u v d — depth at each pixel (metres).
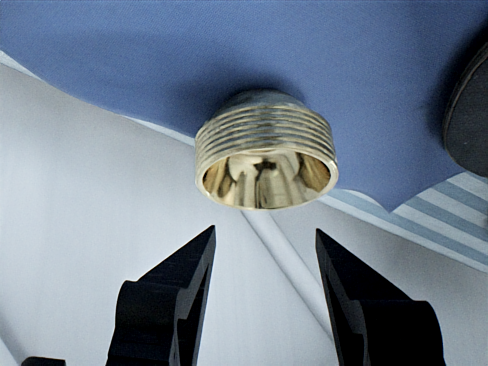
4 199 0.332
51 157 0.362
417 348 0.171
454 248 0.463
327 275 0.228
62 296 0.323
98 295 0.335
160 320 0.194
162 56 0.315
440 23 0.277
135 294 0.200
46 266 0.326
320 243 0.239
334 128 0.351
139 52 0.314
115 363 0.186
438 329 0.171
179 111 0.351
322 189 0.313
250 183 0.340
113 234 0.360
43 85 0.386
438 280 0.514
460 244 0.456
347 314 0.199
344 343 0.213
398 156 0.368
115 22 0.297
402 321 0.174
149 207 0.384
